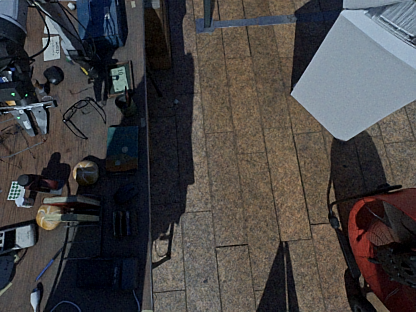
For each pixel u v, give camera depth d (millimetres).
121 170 1042
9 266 977
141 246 989
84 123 1123
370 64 1253
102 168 1070
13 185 1054
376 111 1406
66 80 1179
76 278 962
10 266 977
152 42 1721
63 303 941
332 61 1426
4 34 690
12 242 971
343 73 1419
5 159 1085
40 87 1122
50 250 988
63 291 951
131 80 1155
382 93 1304
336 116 1698
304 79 1715
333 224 1672
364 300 1460
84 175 1013
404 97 1232
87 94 1159
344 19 1211
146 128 1114
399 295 1337
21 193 1045
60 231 1006
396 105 1288
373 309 1421
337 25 1258
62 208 1011
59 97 1157
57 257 982
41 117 760
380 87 1291
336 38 1309
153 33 1642
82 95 1158
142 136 1104
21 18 737
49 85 1174
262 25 2128
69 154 1087
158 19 1535
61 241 997
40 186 957
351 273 1589
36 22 1261
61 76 1185
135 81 1173
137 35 1237
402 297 1435
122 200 1004
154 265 1307
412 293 1369
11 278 967
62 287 954
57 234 1003
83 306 937
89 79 1179
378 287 1471
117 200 1007
